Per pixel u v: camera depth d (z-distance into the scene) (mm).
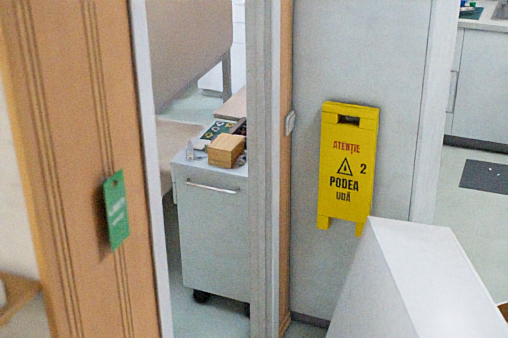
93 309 1913
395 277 2594
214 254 3571
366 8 2773
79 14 1628
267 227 3156
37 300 1753
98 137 1794
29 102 1526
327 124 2992
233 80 5813
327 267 3409
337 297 3467
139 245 2081
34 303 1763
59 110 1625
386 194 3107
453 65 4887
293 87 3049
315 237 3358
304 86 3027
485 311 2529
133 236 2039
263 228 3152
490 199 4579
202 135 3624
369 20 2789
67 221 1731
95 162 1795
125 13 1798
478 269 3972
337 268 3389
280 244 3305
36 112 1552
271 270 3258
